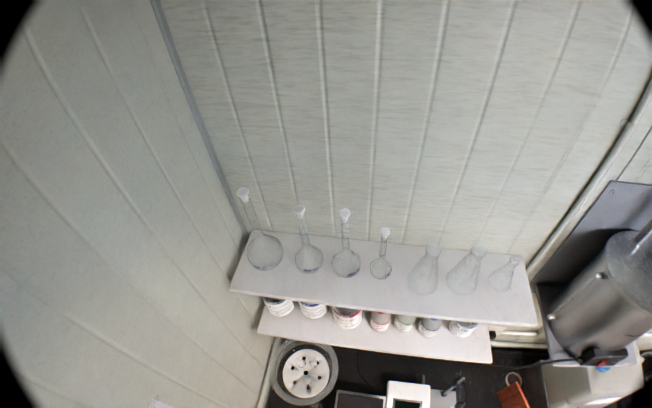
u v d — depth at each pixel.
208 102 0.627
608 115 0.502
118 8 0.413
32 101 0.310
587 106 0.500
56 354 0.358
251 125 0.655
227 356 0.901
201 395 0.756
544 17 0.415
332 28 0.486
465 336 0.990
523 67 0.477
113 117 0.438
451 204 0.736
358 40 0.494
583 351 0.732
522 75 0.487
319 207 0.820
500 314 0.729
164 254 0.589
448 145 0.615
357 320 1.003
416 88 0.538
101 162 0.426
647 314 0.541
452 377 1.314
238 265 0.860
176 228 0.622
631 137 0.521
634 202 0.624
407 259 0.847
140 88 0.486
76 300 0.394
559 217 0.708
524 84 0.497
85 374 0.406
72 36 0.348
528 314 0.723
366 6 0.453
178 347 0.650
